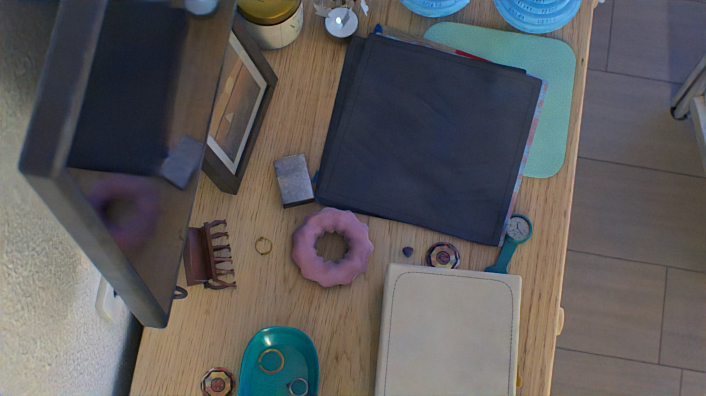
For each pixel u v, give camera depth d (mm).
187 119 949
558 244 1307
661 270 2246
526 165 1330
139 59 745
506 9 1323
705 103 2200
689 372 2188
